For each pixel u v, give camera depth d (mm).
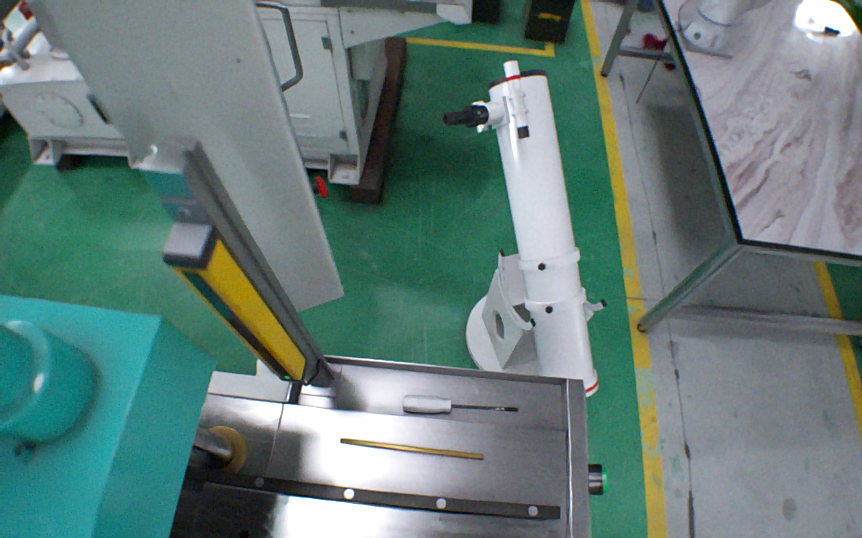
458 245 2188
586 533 621
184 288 2015
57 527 279
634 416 1820
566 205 1375
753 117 1573
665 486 1688
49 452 304
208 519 546
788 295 2130
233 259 356
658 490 1679
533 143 1304
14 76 1801
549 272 1382
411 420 698
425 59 2869
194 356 418
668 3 1936
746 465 1729
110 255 2082
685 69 1718
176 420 392
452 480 659
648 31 3180
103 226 2161
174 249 305
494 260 2155
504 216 2284
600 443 1763
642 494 1672
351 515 560
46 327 351
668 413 1829
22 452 293
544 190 1331
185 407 407
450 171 2414
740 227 1315
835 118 1620
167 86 309
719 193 1461
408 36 2987
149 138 338
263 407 698
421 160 2443
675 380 1900
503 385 759
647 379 1898
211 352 1877
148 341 351
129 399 328
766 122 1565
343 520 556
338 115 1911
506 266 1542
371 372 761
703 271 1520
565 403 725
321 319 1972
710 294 2113
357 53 1691
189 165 278
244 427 681
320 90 1798
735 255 1395
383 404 736
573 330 1420
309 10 1485
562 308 1392
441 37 2995
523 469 670
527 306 1470
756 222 1328
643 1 3215
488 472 666
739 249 1369
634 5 2415
